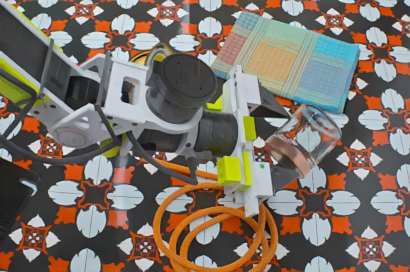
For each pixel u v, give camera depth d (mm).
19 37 510
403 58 949
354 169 799
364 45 966
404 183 783
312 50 939
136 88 585
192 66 546
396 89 901
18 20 515
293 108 871
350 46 938
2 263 689
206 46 953
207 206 758
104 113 530
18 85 483
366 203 762
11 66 486
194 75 540
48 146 815
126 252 710
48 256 700
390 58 948
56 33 968
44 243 713
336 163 806
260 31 964
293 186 780
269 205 760
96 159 803
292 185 781
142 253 710
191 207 757
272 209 756
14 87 504
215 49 949
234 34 952
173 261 694
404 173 794
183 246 709
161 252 712
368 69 929
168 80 523
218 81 551
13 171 772
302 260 706
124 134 589
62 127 551
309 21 1001
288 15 1010
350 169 799
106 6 1015
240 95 661
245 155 633
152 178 785
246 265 702
